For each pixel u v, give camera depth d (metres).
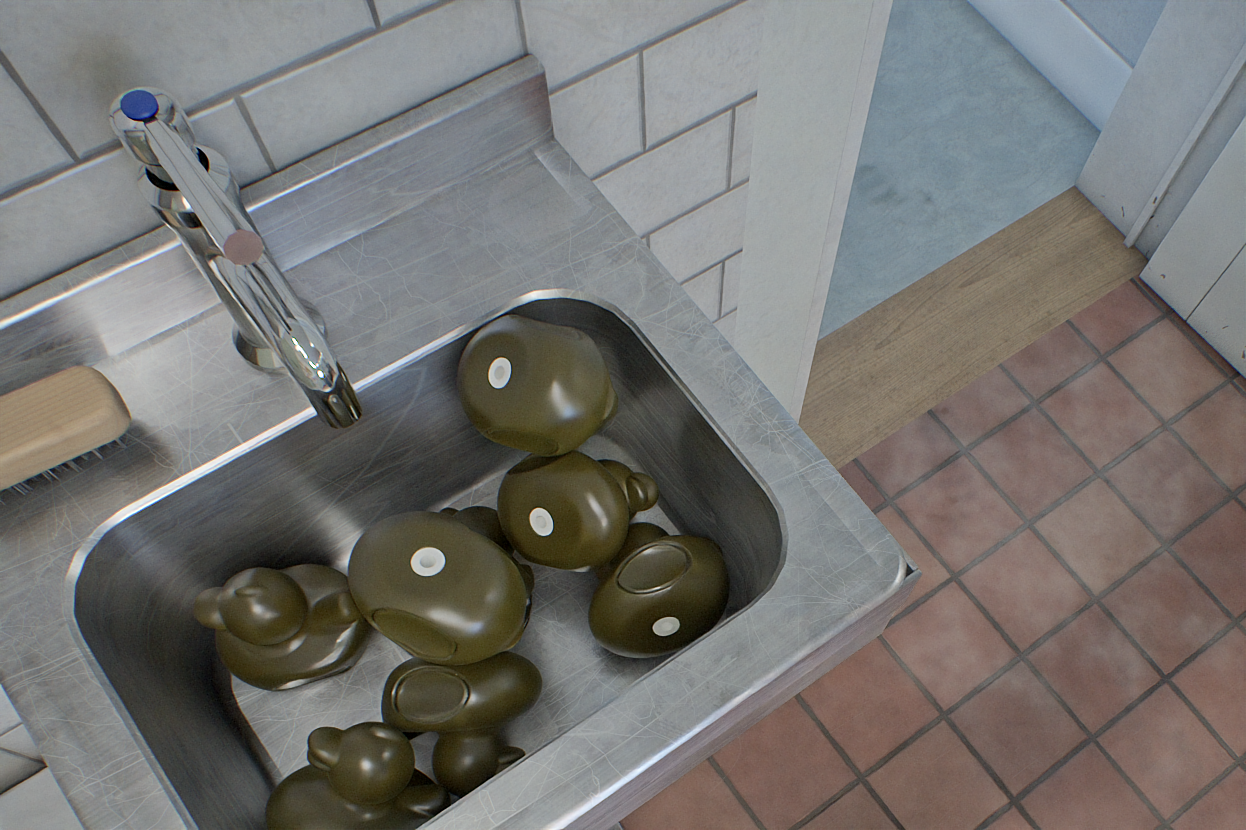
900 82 1.718
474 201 0.558
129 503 0.486
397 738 0.504
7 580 0.469
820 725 1.341
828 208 0.858
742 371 0.535
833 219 0.879
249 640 0.527
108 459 0.492
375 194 0.530
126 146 0.388
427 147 0.526
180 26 0.418
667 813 1.288
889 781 1.324
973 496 1.471
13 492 0.480
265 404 0.508
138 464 0.492
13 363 0.478
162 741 0.470
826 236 0.895
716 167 0.717
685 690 0.477
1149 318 1.600
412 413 0.556
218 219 0.360
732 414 0.527
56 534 0.478
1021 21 1.723
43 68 0.399
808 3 0.640
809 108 0.729
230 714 0.575
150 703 0.486
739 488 0.542
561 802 0.454
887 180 1.648
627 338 0.554
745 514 0.554
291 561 0.588
